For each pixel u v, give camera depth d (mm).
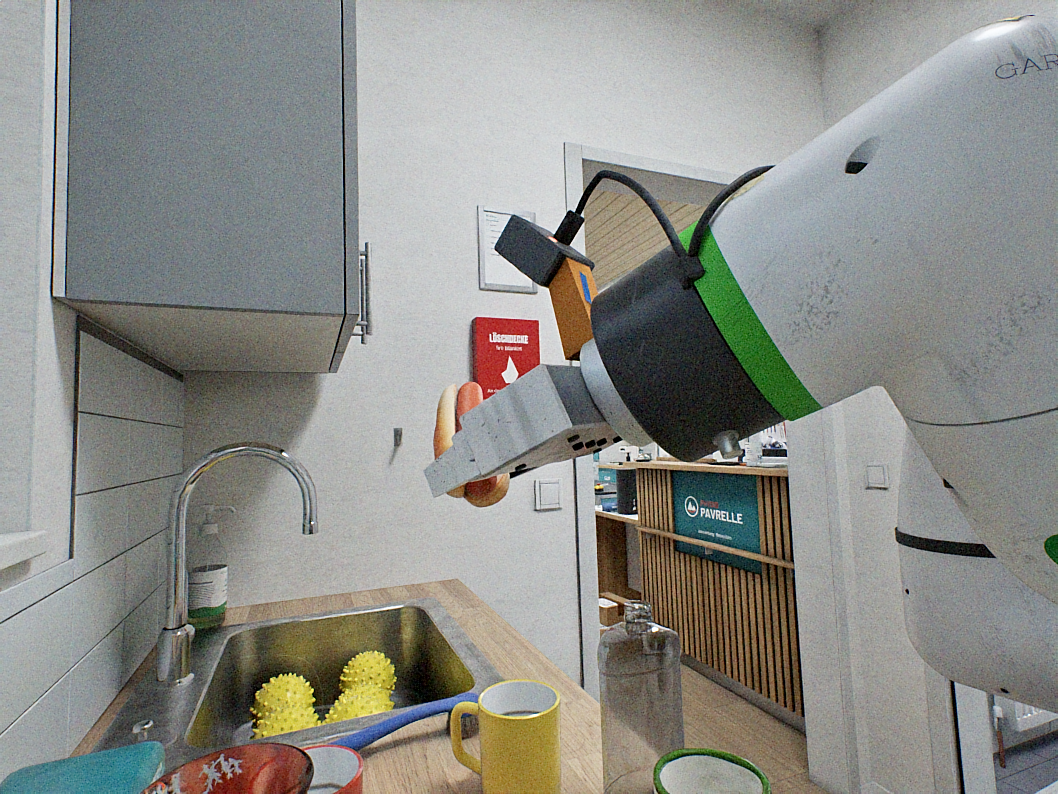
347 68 739
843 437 1969
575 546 1546
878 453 1858
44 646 579
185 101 663
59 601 612
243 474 1253
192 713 733
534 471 1518
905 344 203
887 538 1830
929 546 546
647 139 1749
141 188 639
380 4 1458
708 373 226
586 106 1673
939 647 544
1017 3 1506
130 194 634
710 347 223
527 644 943
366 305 977
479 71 1549
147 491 943
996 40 181
